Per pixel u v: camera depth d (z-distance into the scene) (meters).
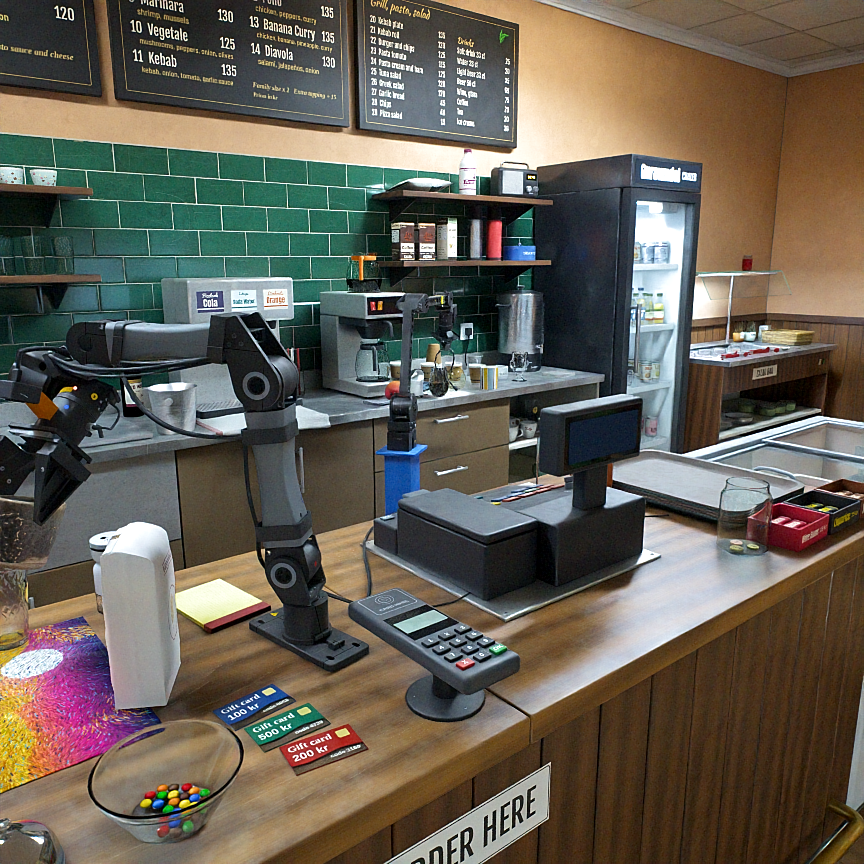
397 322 3.129
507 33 3.683
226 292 2.696
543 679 0.969
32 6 2.428
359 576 1.291
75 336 1.005
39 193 2.367
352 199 3.335
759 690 1.396
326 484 2.798
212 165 2.918
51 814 0.736
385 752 0.827
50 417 0.997
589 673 0.982
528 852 1.018
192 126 2.849
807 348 4.923
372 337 3.115
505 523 1.205
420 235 3.408
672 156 4.739
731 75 4.992
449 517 1.235
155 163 2.784
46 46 2.471
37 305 2.617
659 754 1.199
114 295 2.771
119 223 2.742
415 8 3.331
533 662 1.010
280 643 1.057
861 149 5.122
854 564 1.588
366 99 3.253
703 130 4.899
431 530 1.262
